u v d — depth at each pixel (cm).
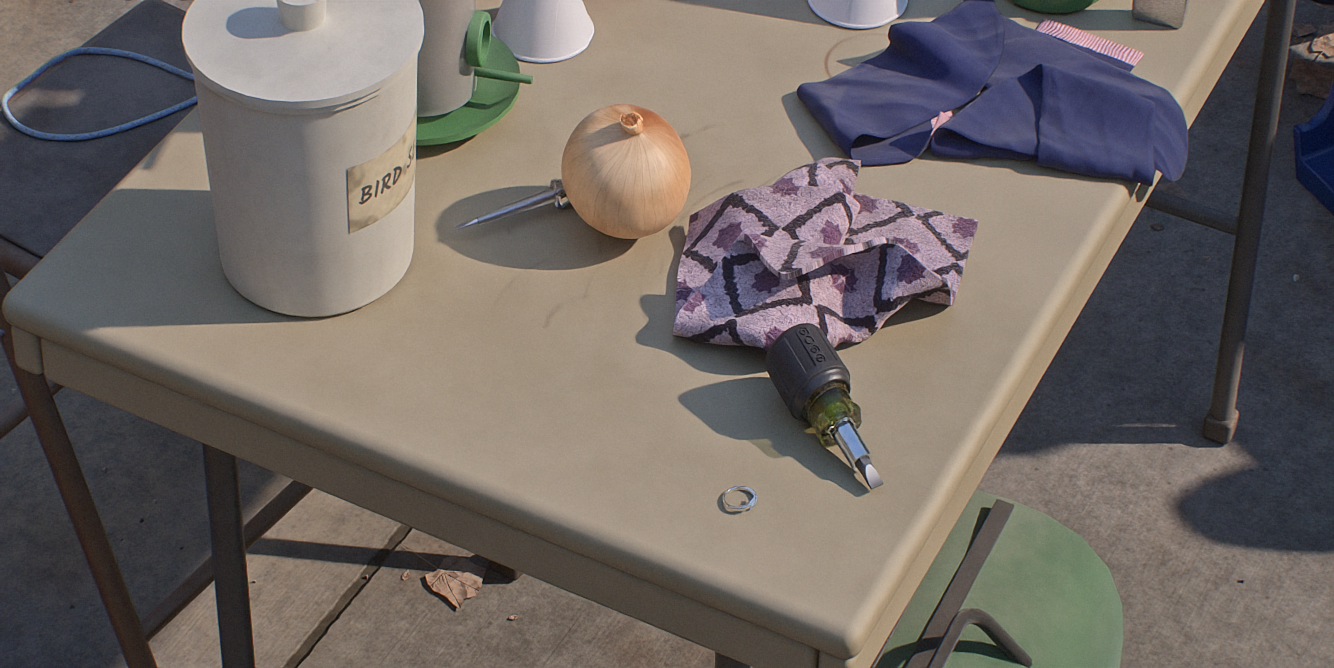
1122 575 282.6
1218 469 293.4
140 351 188.9
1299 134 325.0
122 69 258.1
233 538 204.4
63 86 256.2
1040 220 199.3
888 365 188.5
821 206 194.1
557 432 183.6
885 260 189.7
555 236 197.6
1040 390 301.6
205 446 200.3
